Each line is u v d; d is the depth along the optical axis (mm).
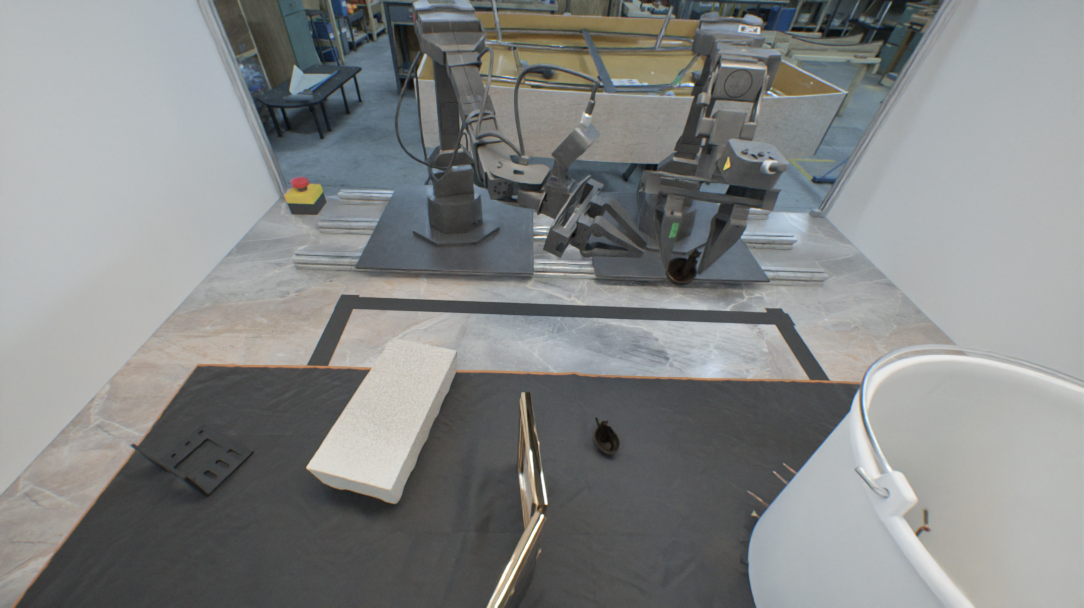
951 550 498
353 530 521
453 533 523
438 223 940
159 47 746
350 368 708
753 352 772
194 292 834
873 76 6133
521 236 966
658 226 504
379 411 574
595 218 500
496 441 617
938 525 502
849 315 859
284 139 3633
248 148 990
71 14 604
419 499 552
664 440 630
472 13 653
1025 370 386
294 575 484
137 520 522
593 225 491
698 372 732
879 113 979
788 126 1794
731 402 687
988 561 468
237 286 853
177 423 621
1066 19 665
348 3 6384
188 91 811
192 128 823
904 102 934
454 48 613
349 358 725
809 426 659
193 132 826
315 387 676
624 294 881
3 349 536
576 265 901
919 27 5022
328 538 514
